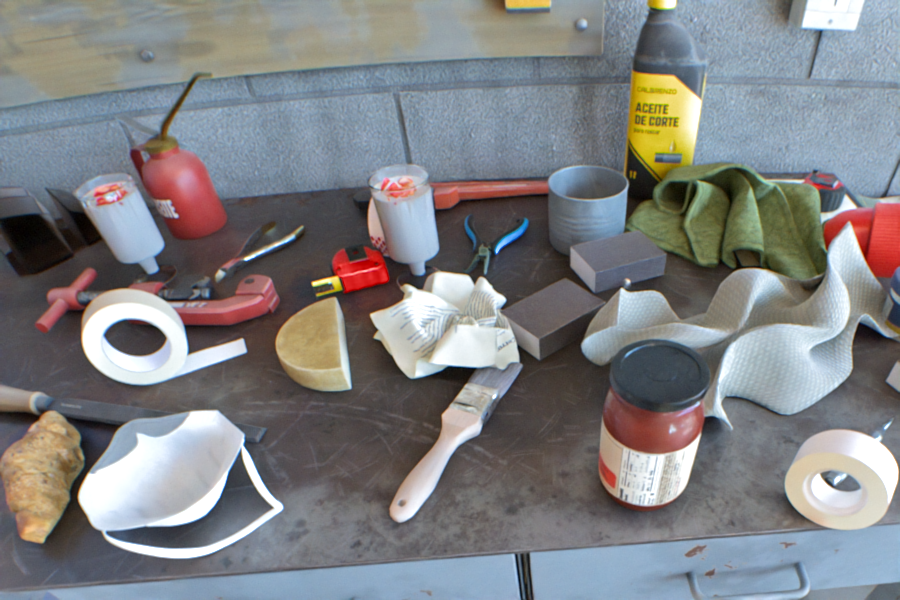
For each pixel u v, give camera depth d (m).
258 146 0.777
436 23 0.669
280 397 0.569
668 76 0.674
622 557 0.553
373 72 0.720
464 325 0.550
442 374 0.588
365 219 0.777
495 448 0.530
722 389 0.560
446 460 0.510
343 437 0.537
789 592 0.574
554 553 0.536
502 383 0.561
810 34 0.724
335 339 0.574
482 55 0.703
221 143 0.766
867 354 0.614
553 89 0.759
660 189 0.751
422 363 0.574
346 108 0.752
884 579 0.651
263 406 0.562
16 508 0.454
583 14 0.676
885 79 0.774
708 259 0.686
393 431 0.542
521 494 0.499
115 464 0.459
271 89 0.720
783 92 0.783
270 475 0.511
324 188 0.837
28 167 0.748
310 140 0.780
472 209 0.791
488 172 0.844
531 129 0.799
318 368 0.550
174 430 0.471
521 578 0.596
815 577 0.629
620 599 0.626
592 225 0.678
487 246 0.733
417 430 0.543
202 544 0.468
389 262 0.712
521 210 0.789
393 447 0.530
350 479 0.508
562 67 0.739
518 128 0.797
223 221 0.769
